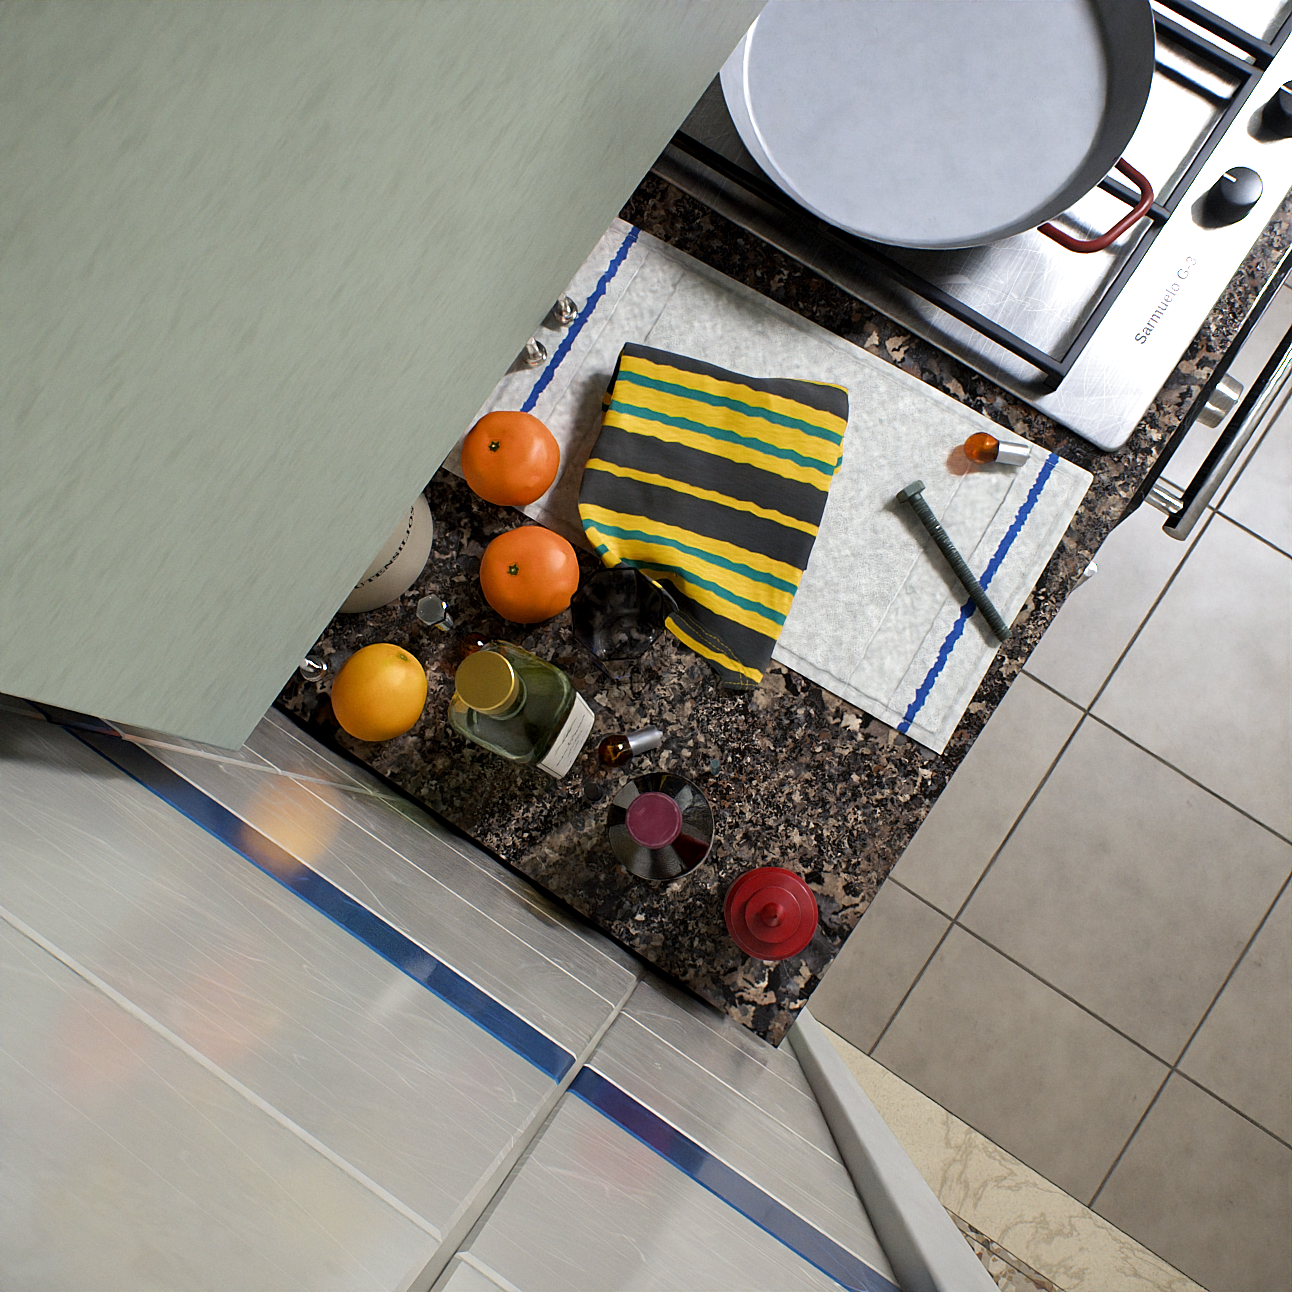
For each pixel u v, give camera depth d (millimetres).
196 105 282
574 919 1031
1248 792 1922
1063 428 1088
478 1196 310
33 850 332
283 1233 224
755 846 1051
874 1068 1889
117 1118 225
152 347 317
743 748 1062
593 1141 418
